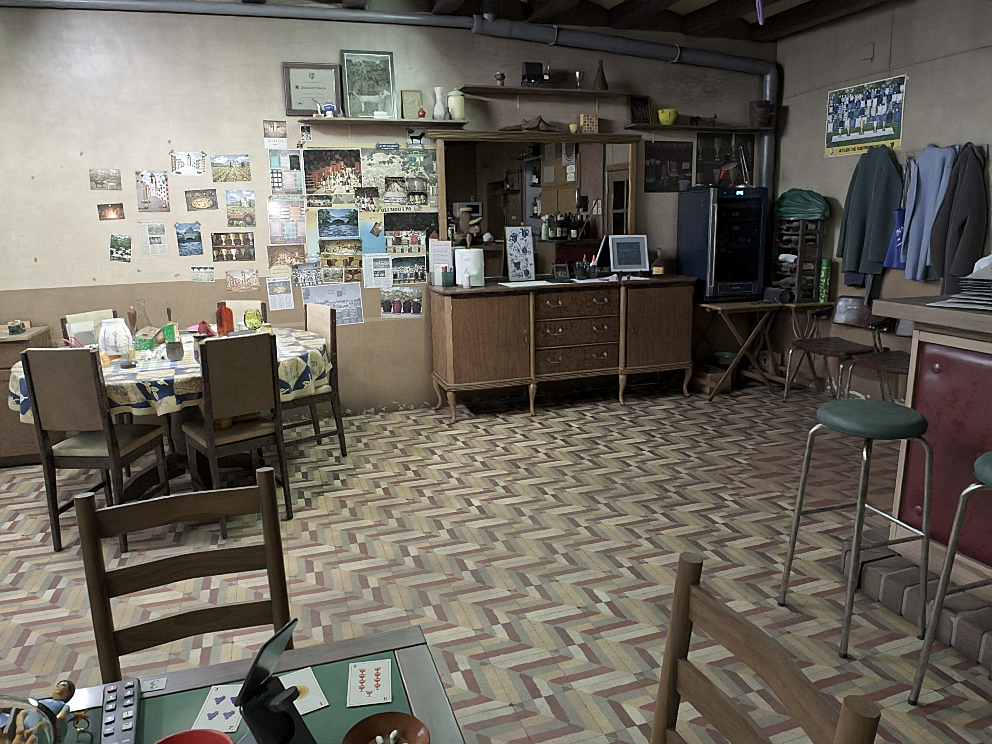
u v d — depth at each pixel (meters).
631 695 1.984
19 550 2.940
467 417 4.858
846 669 2.063
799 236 4.998
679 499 3.370
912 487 2.448
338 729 0.872
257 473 1.356
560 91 4.816
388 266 4.840
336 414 4.003
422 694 0.935
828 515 3.141
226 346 2.917
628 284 4.886
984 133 3.920
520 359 4.743
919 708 1.880
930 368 2.350
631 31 5.064
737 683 2.021
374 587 2.614
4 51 3.871
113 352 3.150
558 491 3.507
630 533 3.020
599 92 4.878
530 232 5.047
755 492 3.430
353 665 0.999
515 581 2.640
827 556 2.762
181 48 4.164
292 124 4.457
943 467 2.318
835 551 2.801
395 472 3.820
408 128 4.695
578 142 5.037
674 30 5.171
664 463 3.868
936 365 2.323
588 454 4.045
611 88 5.104
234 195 4.430
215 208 4.409
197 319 4.508
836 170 5.023
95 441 2.947
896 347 4.660
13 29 3.863
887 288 4.689
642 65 5.145
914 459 2.429
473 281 4.654
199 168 4.332
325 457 4.085
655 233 5.461
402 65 4.601
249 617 1.382
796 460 3.861
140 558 2.865
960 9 3.974
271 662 0.783
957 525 1.752
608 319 4.943
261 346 3.029
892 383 4.717
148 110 4.175
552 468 3.832
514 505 3.347
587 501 3.375
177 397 2.875
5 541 3.027
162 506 1.311
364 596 2.552
